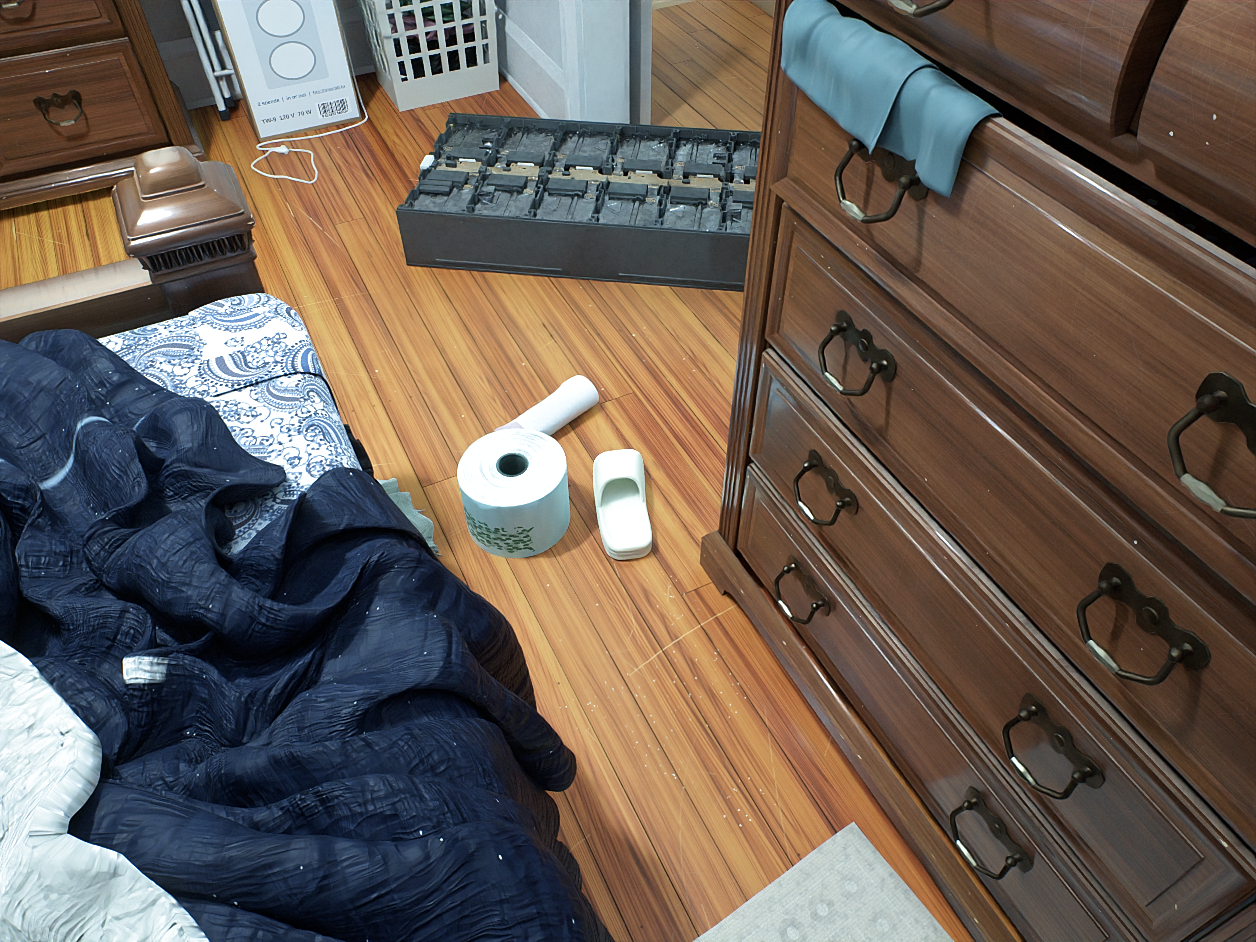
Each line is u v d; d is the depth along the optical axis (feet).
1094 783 3.123
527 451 5.680
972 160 2.611
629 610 5.475
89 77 7.930
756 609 5.145
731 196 7.671
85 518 3.301
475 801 2.498
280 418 3.696
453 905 2.254
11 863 2.122
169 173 3.980
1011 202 2.517
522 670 3.728
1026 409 2.722
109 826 2.250
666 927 4.297
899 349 3.293
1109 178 3.439
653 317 7.349
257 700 2.647
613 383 6.828
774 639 5.026
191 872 2.173
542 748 3.278
